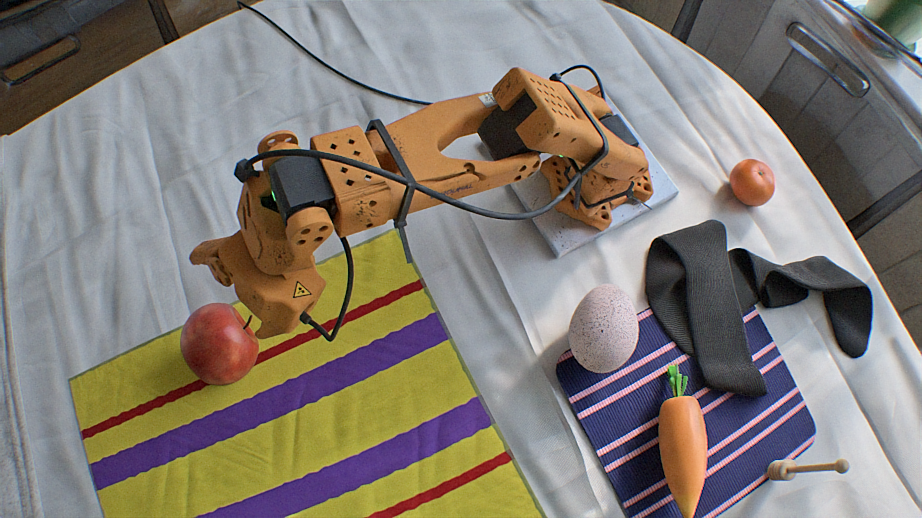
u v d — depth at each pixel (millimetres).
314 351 484
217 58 618
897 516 408
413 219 532
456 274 511
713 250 498
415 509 433
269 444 453
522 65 602
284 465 446
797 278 471
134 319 496
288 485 440
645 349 479
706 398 460
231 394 469
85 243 528
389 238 524
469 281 508
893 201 848
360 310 498
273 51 618
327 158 266
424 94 588
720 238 502
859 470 427
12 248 527
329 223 272
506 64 603
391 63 605
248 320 455
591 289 504
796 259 512
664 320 485
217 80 605
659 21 1335
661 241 516
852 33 788
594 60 605
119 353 483
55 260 521
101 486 430
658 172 536
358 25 630
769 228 525
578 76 596
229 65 613
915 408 445
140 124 586
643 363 474
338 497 437
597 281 507
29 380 468
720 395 460
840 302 483
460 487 440
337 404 467
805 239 520
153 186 553
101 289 508
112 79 616
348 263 318
